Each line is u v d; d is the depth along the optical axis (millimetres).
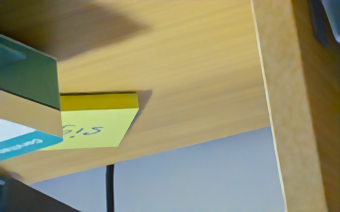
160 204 681
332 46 433
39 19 420
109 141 584
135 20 434
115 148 638
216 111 584
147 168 694
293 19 374
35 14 414
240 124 618
